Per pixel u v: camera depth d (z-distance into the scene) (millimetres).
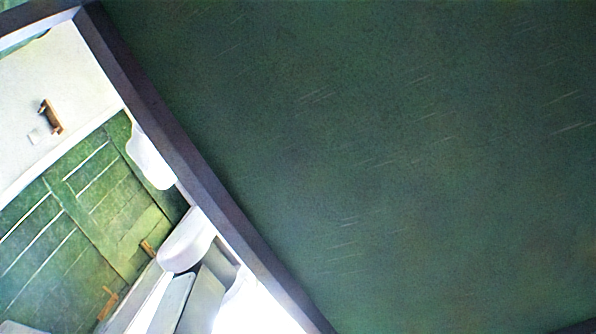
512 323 687
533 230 541
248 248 713
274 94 560
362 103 524
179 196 2562
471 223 577
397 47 460
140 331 1698
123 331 1624
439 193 566
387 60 475
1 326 623
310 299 828
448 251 626
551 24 359
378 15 444
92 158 2004
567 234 518
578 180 459
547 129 441
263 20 496
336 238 690
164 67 590
